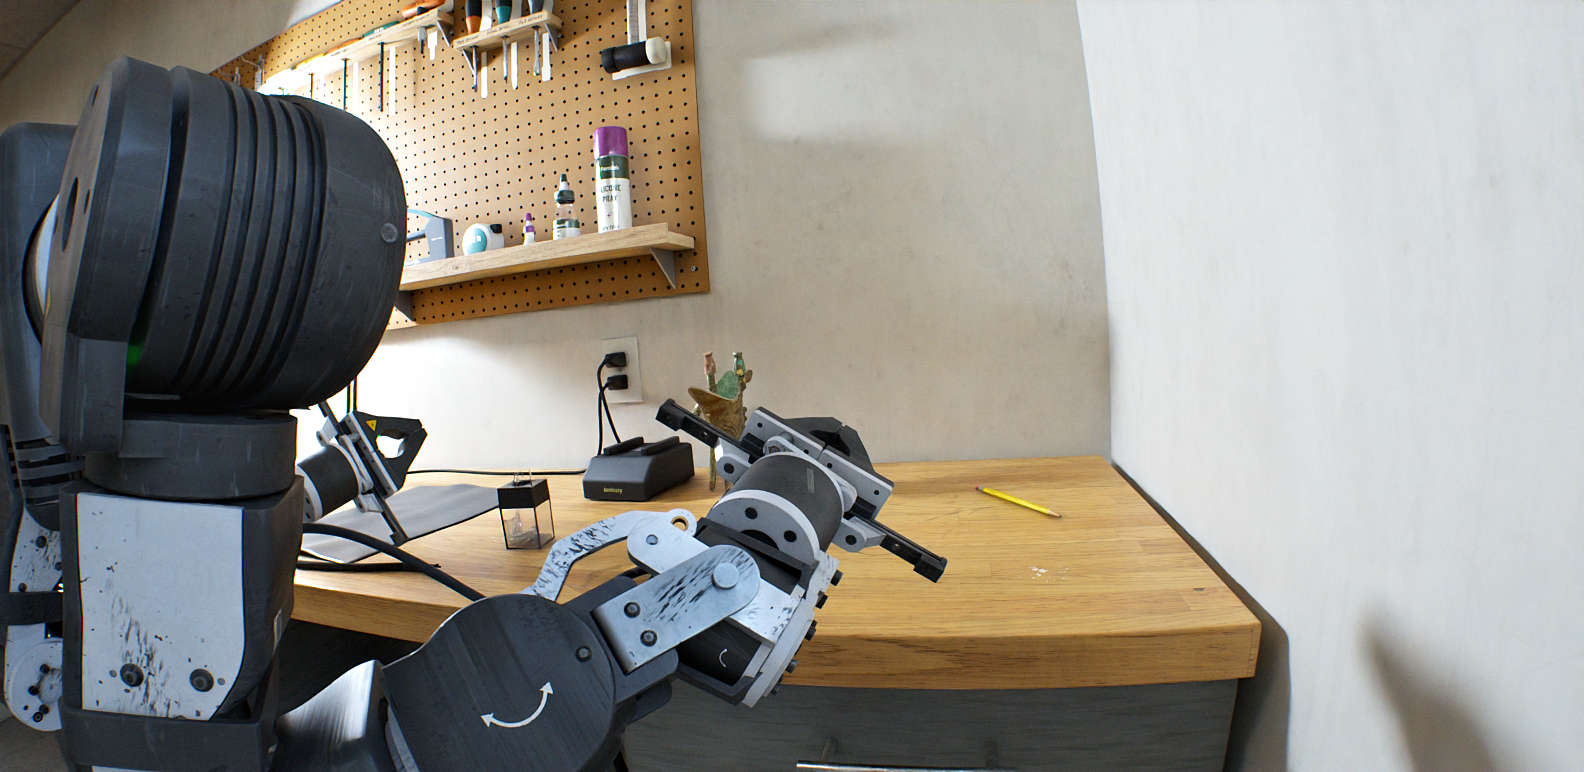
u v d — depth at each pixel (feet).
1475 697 0.680
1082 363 3.276
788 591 0.826
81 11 5.031
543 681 0.656
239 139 0.467
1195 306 1.955
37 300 0.517
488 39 3.574
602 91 3.594
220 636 0.508
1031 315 3.306
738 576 0.749
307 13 4.139
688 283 3.624
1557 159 0.518
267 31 4.261
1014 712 1.599
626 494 3.052
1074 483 2.769
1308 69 1.086
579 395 3.947
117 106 0.377
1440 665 0.774
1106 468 2.968
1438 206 0.771
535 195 3.772
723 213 3.602
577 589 1.818
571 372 3.940
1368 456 1.025
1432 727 0.770
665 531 0.797
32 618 0.856
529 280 3.850
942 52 3.221
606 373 3.867
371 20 3.917
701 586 0.745
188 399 0.576
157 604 0.477
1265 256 1.423
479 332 4.063
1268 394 1.463
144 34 4.707
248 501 0.547
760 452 1.211
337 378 0.615
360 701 0.652
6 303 0.534
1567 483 0.544
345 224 0.550
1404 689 0.861
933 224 3.359
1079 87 3.088
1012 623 1.556
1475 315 0.715
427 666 0.637
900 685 1.573
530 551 2.383
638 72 3.530
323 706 0.674
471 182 3.865
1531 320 0.601
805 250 3.528
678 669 0.781
